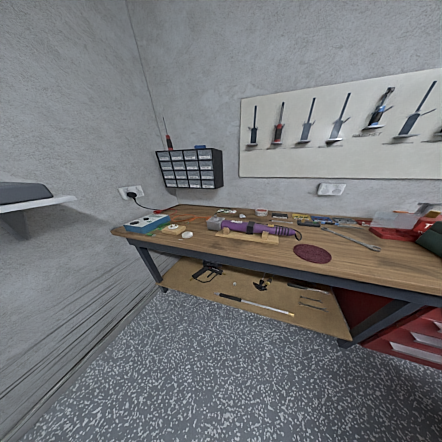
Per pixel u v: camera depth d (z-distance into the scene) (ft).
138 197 2.826
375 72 1.778
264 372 2.335
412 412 1.941
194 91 2.449
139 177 2.773
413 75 1.679
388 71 1.745
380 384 2.192
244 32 1.909
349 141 2.183
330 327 2.512
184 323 3.082
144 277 3.334
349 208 2.783
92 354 2.453
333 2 1.593
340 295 3.461
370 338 2.420
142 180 2.847
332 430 1.817
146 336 2.854
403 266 1.442
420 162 2.082
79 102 1.799
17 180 1.463
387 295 1.541
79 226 2.012
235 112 2.446
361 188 2.532
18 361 1.681
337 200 2.765
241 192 3.285
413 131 1.930
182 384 2.218
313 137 2.285
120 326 2.894
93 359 2.484
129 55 2.247
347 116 2.036
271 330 2.930
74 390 2.172
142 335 2.872
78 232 2.013
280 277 3.651
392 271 1.376
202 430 1.829
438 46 1.557
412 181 2.270
